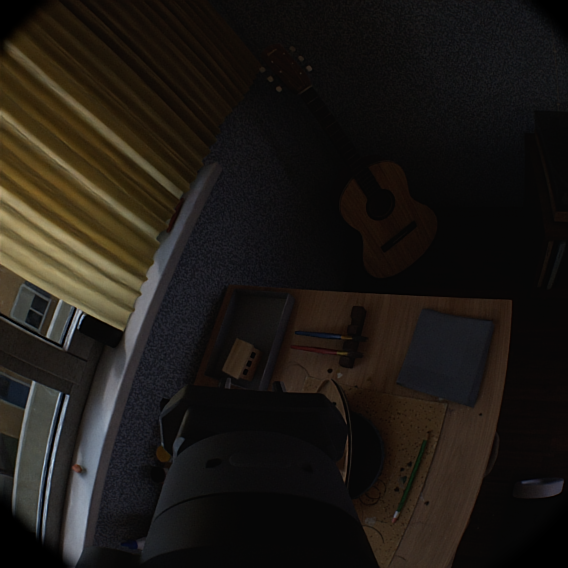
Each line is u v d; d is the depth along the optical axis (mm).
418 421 498
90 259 559
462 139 1050
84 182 543
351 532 80
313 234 1300
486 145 1022
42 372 548
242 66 858
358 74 965
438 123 1031
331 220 1419
